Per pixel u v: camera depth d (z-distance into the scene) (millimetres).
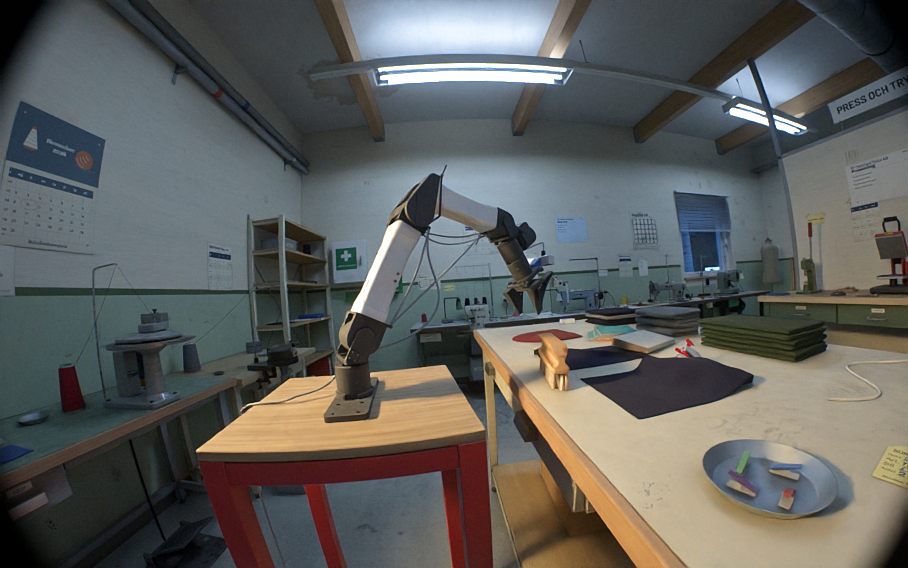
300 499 1232
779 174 3104
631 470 238
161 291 1213
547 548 759
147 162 1082
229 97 1591
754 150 3454
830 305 1013
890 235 730
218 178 1686
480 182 3179
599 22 1717
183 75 1220
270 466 291
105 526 624
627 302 3103
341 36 1565
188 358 1238
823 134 2275
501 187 3194
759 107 1952
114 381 871
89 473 642
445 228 3150
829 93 1634
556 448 340
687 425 294
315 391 485
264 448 296
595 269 3255
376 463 319
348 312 502
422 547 960
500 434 1918
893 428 136
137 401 686
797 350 387
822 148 1192
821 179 1251
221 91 1493
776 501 140
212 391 966
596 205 3265
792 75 1752
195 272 1486
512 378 590
